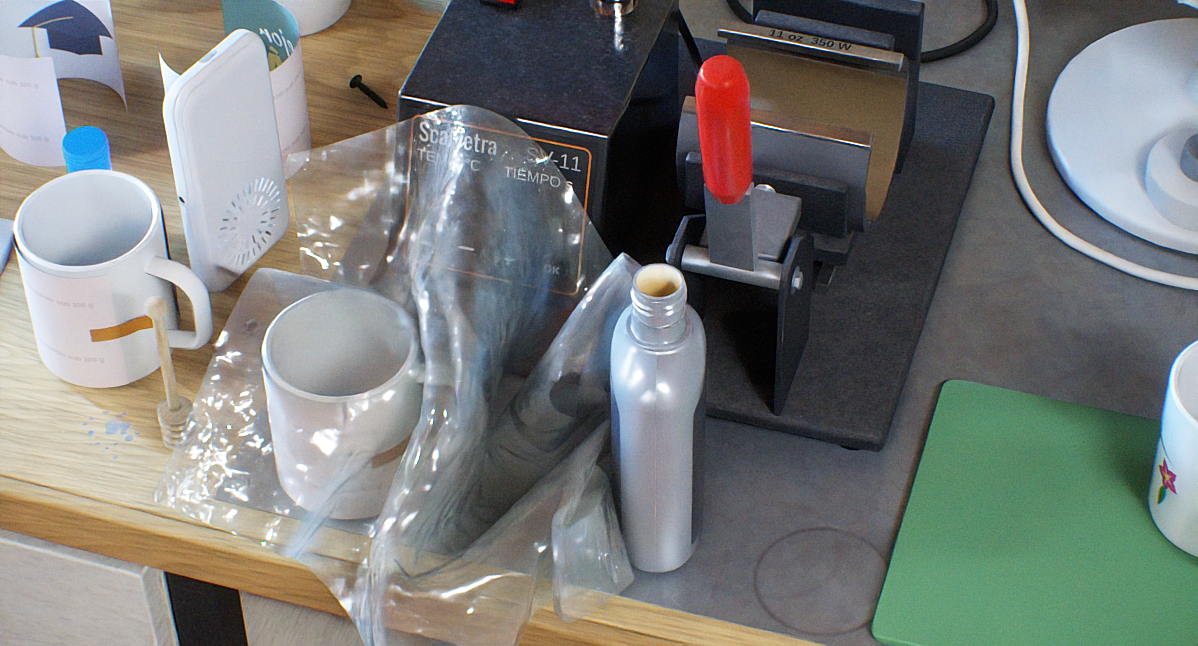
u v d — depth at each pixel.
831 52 1.567
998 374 1.589
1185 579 1.475
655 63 1.611
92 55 1.767
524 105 1.563
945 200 1.657
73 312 1.547
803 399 1.548
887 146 1.621
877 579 1.487
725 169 1.398
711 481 1.537
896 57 1.561
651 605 1.480
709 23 1.808
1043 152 1.718
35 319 1.575
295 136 1.701
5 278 1.658
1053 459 1.536
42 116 1.697
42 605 1.632
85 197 1.591
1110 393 1.577
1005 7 1.815
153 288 1.563
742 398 1.550
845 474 1.539
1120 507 1.511
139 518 1.527
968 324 1.617
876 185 1.617
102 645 1.641
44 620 1.642
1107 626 1.454
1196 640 1.446
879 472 1.540
